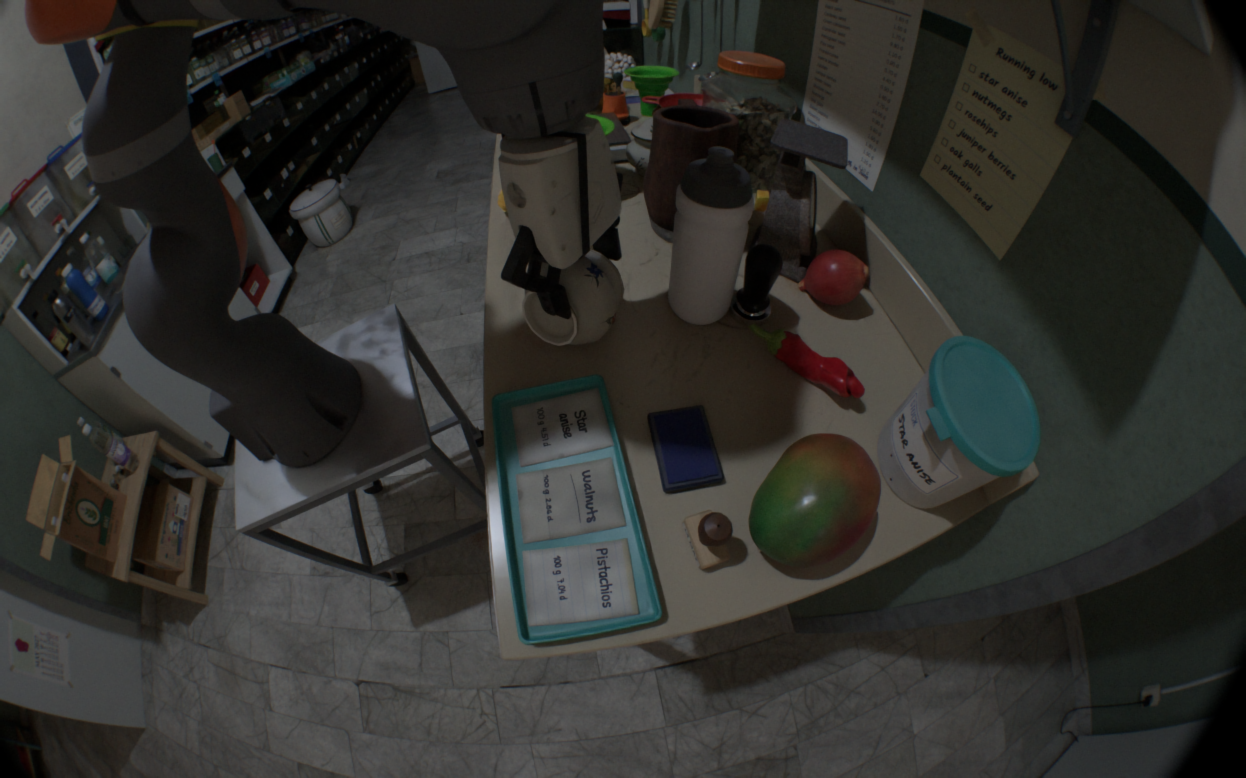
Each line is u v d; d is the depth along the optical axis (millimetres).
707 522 274
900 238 416
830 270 419
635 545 320
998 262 271
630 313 476
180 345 322
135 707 477
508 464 370
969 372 254
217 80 1241
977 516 323
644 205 610
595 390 410
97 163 142
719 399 401
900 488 310
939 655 753
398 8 126
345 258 2056
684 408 387
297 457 560
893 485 319
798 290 485
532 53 183
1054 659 555
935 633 801
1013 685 579
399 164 2768
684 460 353
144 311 271
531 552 319
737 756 710
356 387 650
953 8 192
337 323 1737
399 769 689
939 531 290
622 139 675
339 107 2930
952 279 343
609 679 884
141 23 82
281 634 910
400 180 2576
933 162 320
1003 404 232
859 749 643
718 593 293
